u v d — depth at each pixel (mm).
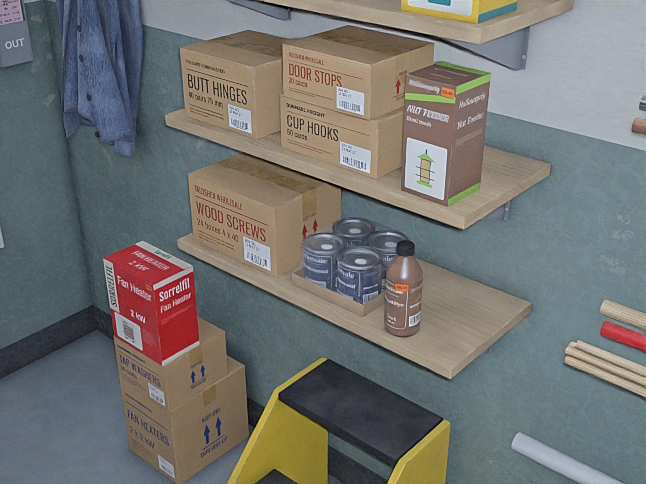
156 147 2415
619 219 1525
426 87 1352
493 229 1721
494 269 1757
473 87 1350
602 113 1472
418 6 1308
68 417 2659
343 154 1545
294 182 1843
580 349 1389
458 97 1326
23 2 2439
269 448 2096
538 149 1584
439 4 1282
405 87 1382
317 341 2244
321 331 2217
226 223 1859
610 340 1631
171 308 2154
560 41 1476
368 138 1490
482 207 1415
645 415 1640
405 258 1550
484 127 1417
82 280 2971
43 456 2503
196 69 1734
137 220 2628
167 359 2204
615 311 1509
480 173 1459
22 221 2708
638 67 1401
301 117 1584
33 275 2807
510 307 1707
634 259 1534
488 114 1629
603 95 1459
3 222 2657
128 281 2155
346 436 1924
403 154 1436
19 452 2519
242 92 1664
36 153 2669
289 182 1844
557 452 1734
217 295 2482
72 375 2851
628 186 1490
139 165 2507
